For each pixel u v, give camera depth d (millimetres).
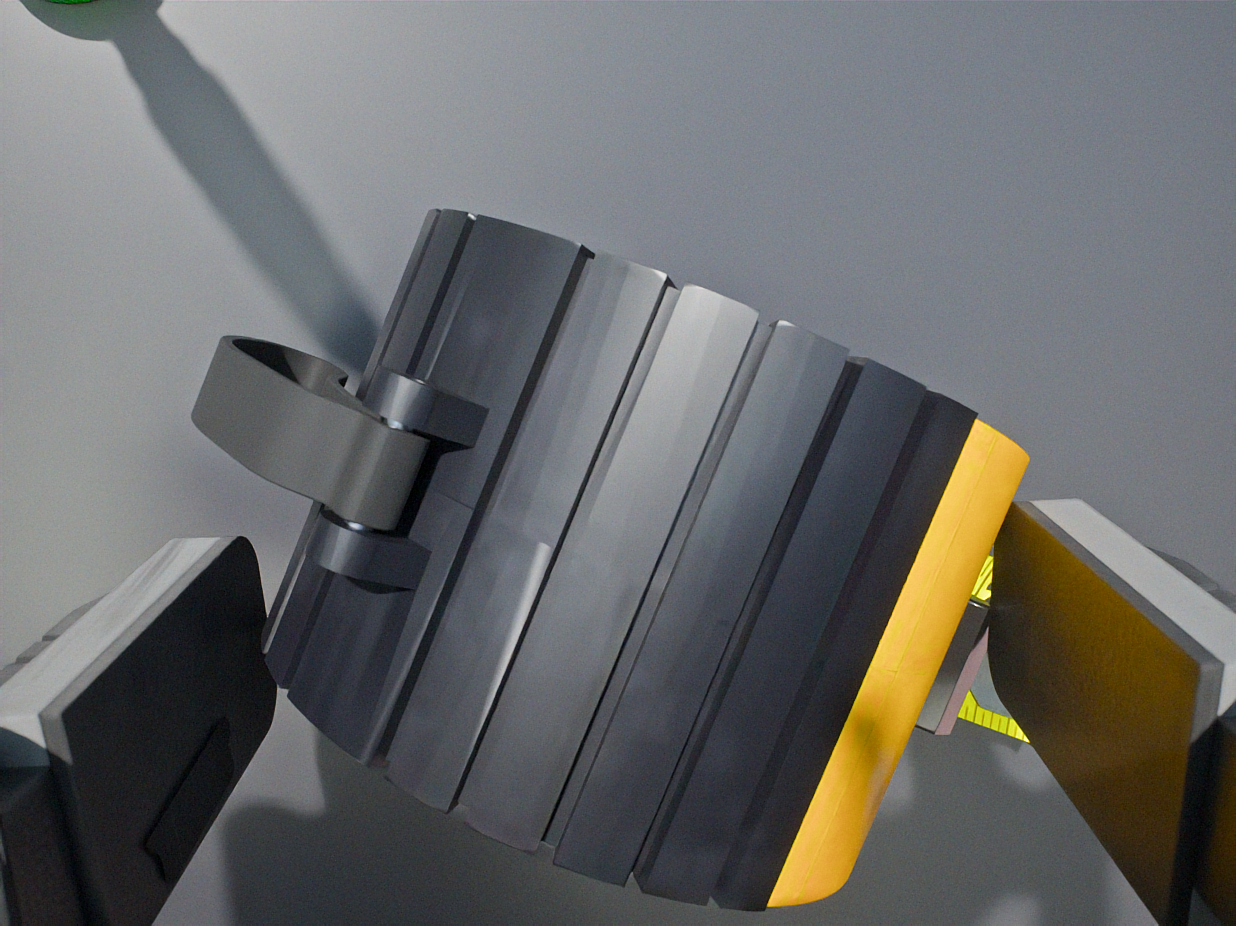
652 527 77
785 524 80
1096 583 82
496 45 140
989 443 86
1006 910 176
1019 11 154
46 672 74
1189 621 73
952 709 108
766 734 81
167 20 131
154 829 81
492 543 80
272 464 80
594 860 79
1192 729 69
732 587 78
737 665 79
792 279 153
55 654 77
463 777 80
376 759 83
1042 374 163
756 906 85
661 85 145
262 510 142
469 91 140
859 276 155
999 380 162
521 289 82
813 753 84
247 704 101
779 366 77
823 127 150
